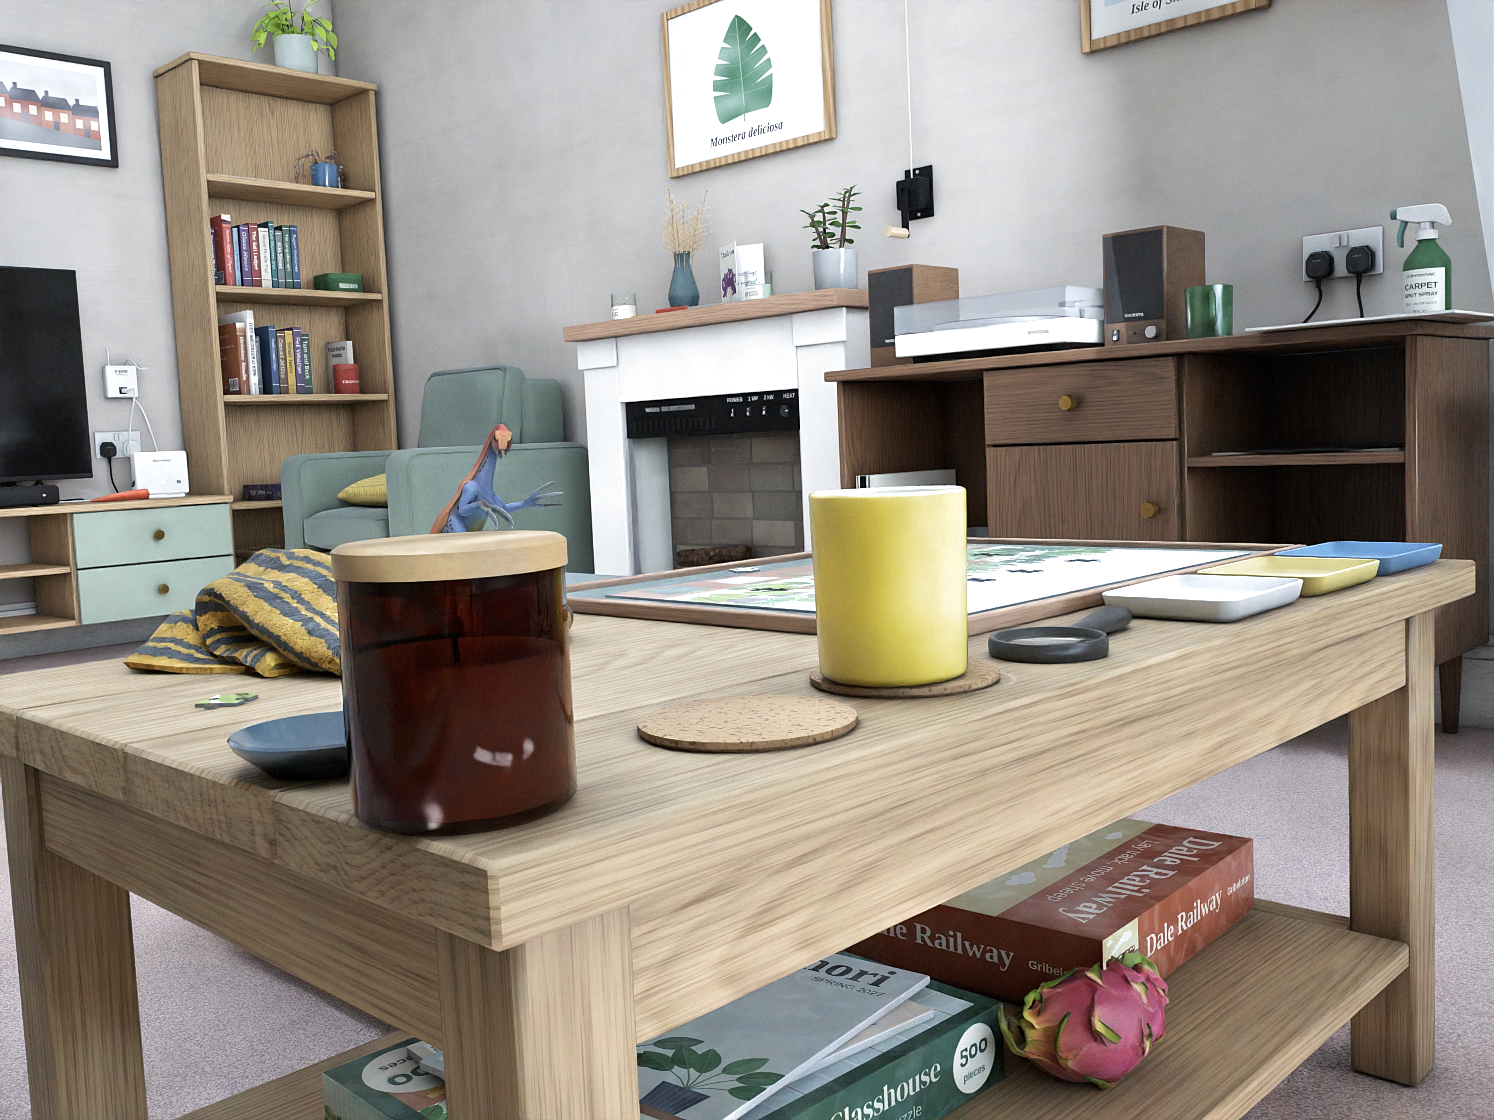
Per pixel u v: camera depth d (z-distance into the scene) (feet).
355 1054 3.332
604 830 1.510
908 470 10.081
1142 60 9.141
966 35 10.093
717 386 11.254
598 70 13.017
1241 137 8.717
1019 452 8.464
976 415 10.187
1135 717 2.388
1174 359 7.700
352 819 1.602
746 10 11.541
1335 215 8.351
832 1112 2.649
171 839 2.232
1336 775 7.078
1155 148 9.132
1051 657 2.419
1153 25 8.990
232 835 1.827
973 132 10.127
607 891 1.508
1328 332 7.047
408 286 15.671
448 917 1.462
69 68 14.130
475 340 14.837
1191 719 2.758
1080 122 9.504
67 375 13.583
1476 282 7.834
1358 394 8.232
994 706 2.073
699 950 1.758
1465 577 3.706
